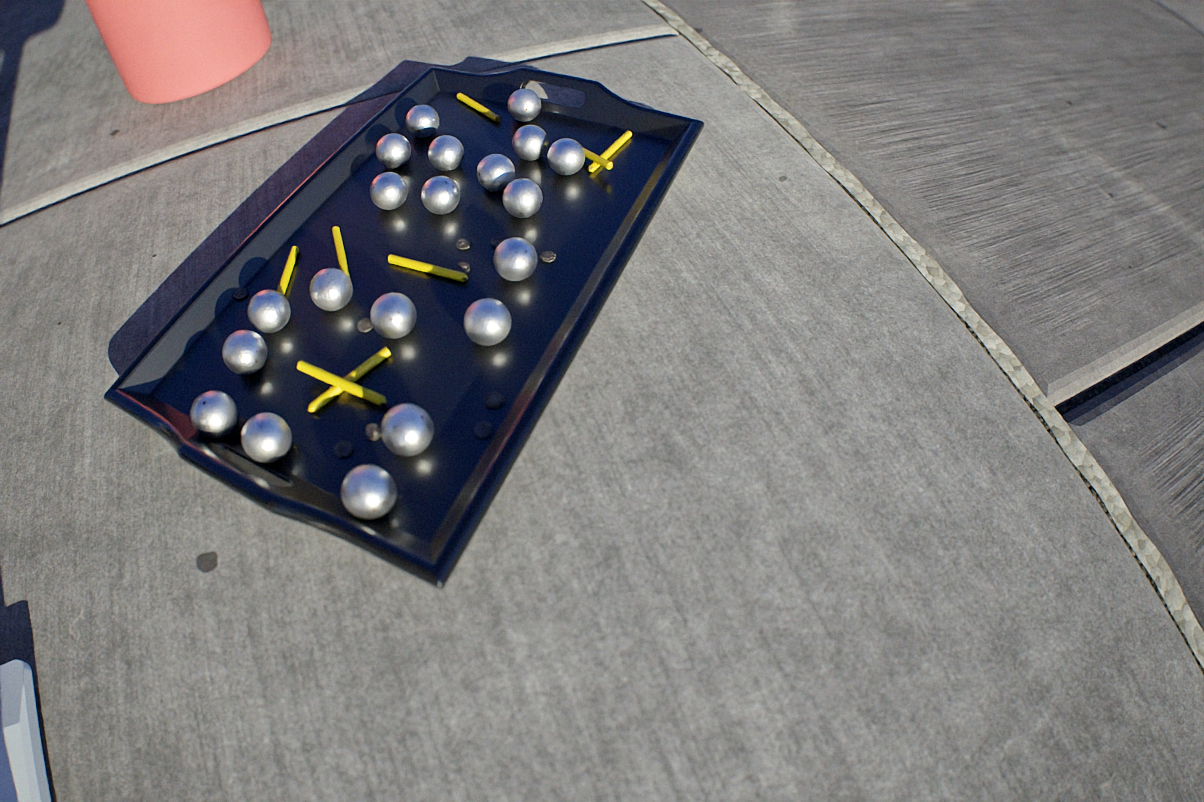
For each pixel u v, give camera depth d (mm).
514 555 506
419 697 444
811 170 763
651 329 629
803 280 656
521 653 460
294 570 505
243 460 546
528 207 687
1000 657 422
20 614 481
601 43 988
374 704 441
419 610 483
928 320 618
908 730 402
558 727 427
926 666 427
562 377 566
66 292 720
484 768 413
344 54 1008
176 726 430
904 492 512
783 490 523
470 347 611
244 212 776
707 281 661
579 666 452
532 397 548
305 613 483
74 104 1029
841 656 440
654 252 689
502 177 715
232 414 552
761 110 848
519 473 547
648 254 688
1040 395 555
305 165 824
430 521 512
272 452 526
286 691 447
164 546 519
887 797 376
